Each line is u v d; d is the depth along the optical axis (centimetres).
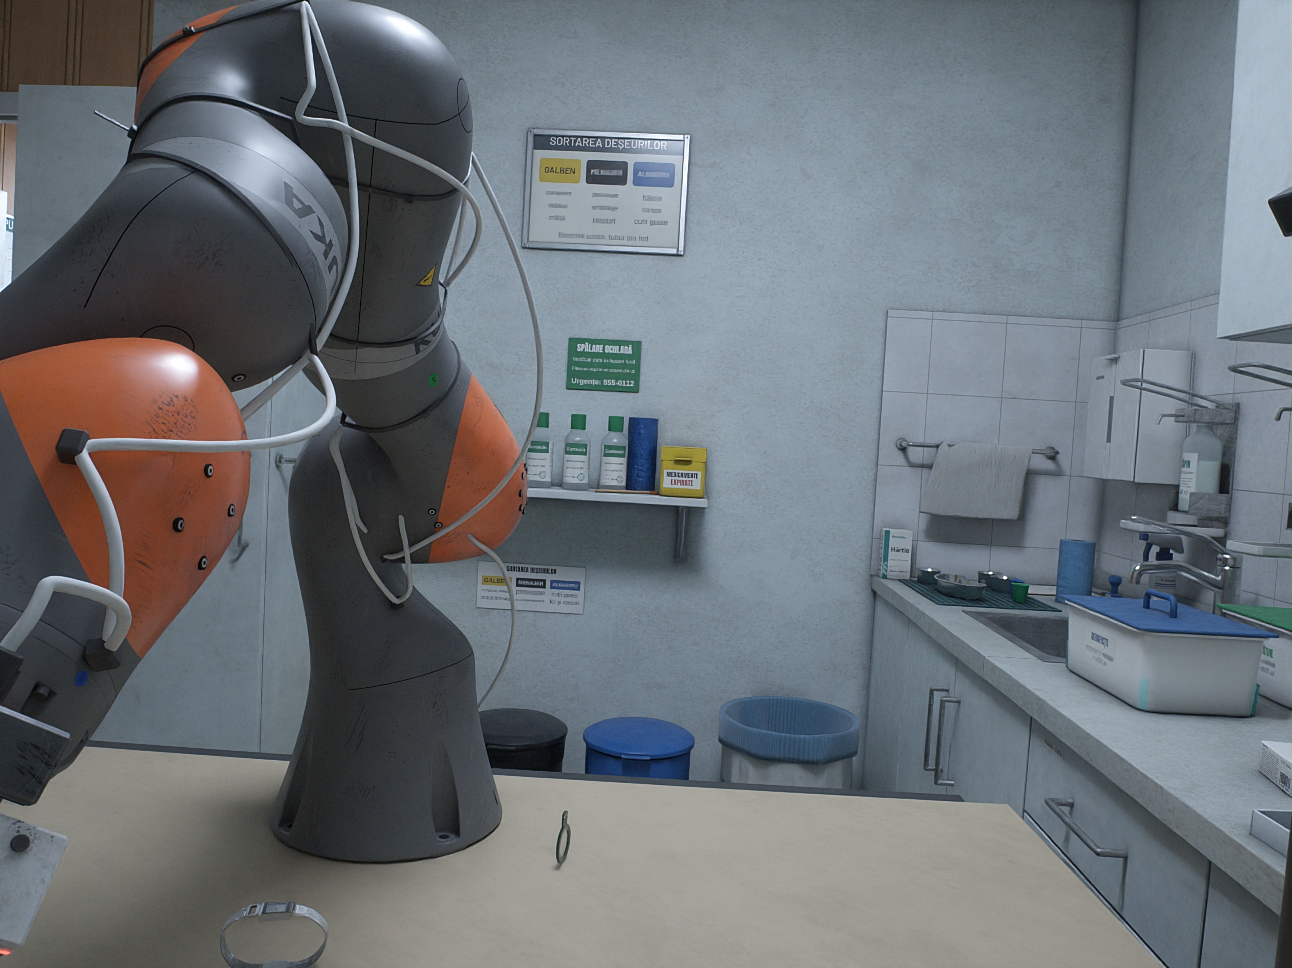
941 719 179.1
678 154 259.1
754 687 265.5
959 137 256.1
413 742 94.4
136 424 40.2
